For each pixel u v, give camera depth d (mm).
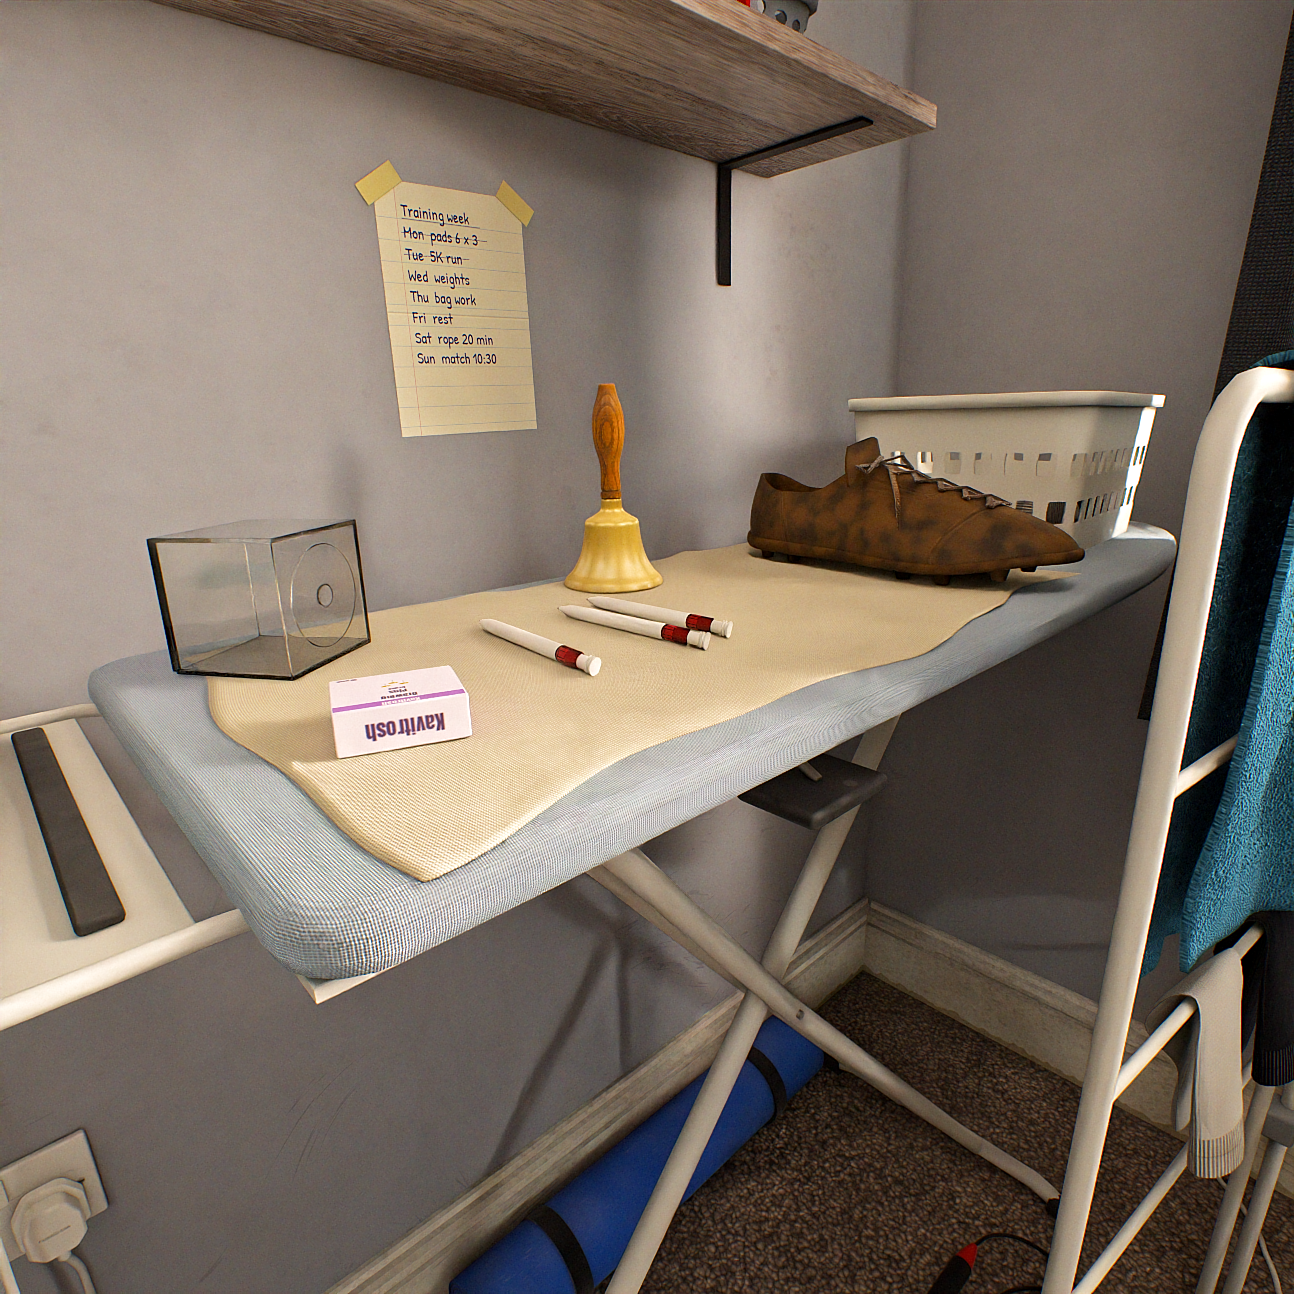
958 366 1150
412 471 706
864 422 808
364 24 552
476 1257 926
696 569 705
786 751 337
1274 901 497
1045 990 1239
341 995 757
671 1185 668
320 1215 786
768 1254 981
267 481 623
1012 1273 946
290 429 627
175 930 235
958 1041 1317
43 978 214
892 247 1149
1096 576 638
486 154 694
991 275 1089
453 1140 892
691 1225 1021
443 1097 869
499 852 246
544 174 738
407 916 222
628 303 836
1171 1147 1104
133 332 542
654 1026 1112
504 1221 947
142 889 257
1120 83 929
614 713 358
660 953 1089
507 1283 852
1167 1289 918
